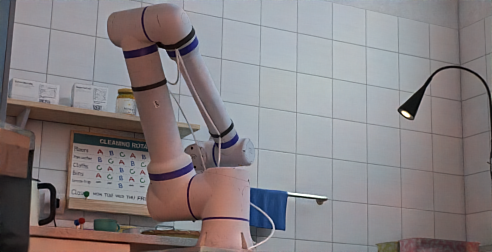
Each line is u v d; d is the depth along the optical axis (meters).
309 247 4.082
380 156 4.365
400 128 4.455
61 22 3.773
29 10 3.721
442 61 4.669
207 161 3.160
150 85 2.913
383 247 4.103
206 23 4.085
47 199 3.578
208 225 2.903
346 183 4.244
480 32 4.603
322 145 4.228
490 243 4.333
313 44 4.326
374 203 4.292
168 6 2.824
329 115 4.282
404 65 4.550
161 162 2.980
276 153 4.107
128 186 3.738
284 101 4.185
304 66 4.276
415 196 4.409
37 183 3.383
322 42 4.352
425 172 4.468
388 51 4.523
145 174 3.783
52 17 3.759
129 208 3.672
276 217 3.937
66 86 3.724
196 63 2.915
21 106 3.437
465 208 4.531
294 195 4.010
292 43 4.273
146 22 2.833
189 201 2.960
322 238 4.122
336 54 4.375
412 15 4.643
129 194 3.733
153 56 2.909
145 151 3.805
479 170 4.473
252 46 4.169
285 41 4.257
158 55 2.932
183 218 3.014
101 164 3.706
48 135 3.646
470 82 4.623
